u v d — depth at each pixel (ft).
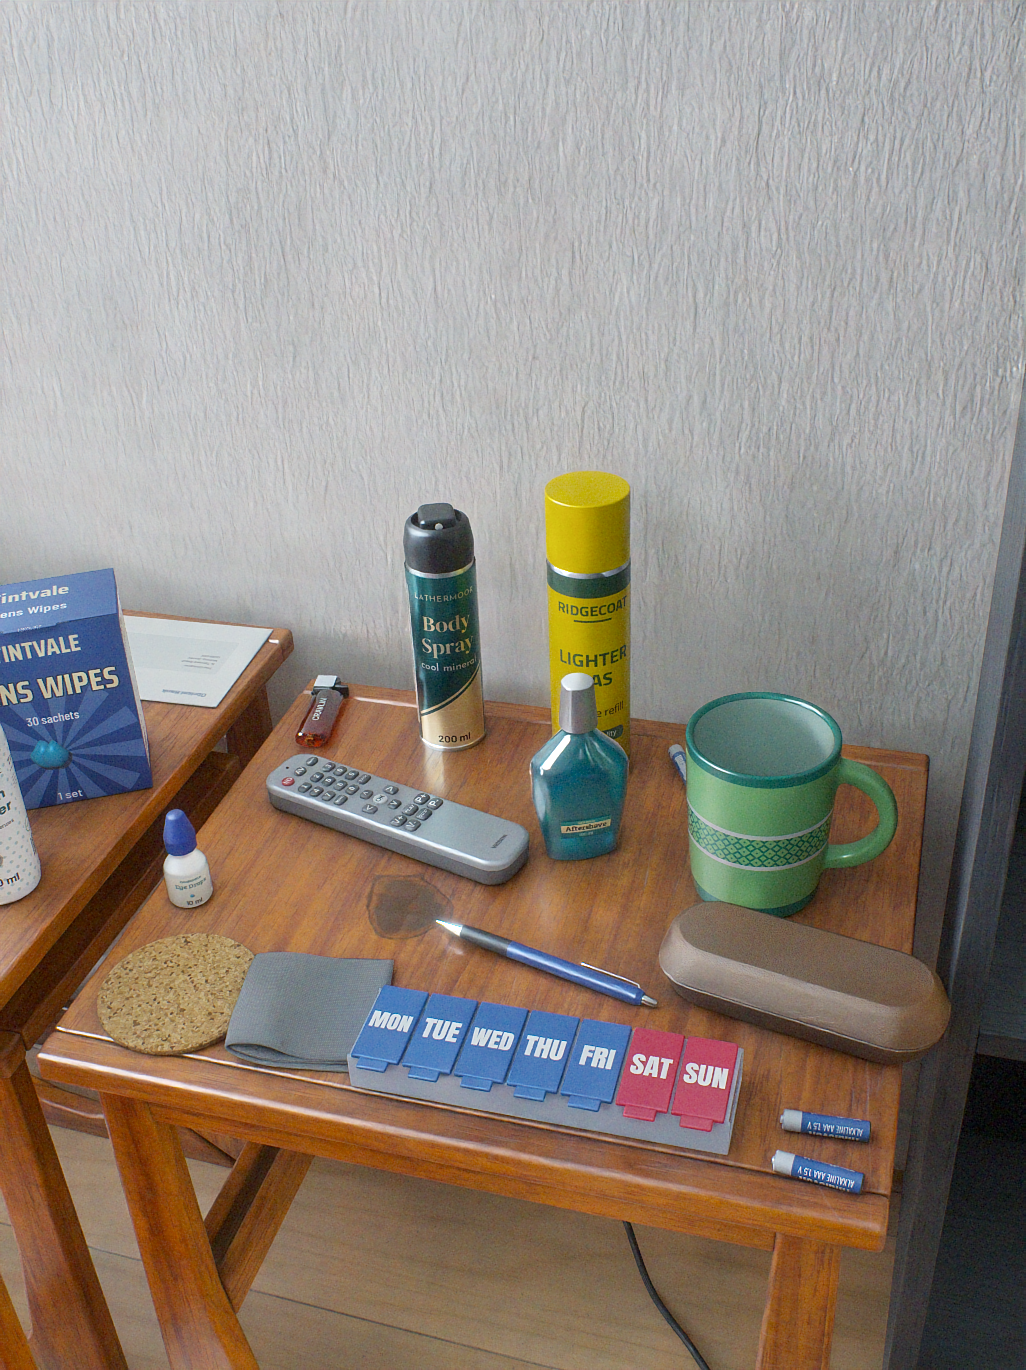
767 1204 2.332
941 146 2.793
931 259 2.907
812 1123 2.426
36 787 3.112
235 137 3.208
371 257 3.261
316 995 2.741
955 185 2.822
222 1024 2.694
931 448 3.108
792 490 3.252
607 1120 2.490
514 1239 4.103
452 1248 4.087
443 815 3.114
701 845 2.859
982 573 3.220
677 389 3.209
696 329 3.126
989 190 2.808
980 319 2.939
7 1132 3.040
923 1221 3.008
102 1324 3.408
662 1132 2.463
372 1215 4.191
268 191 3.251
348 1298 3.966
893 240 2.910
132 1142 2.826
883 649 3.389
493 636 3.695
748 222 2.977
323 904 2.992
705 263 3.047
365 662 3.860
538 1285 3.975
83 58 3.215
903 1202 3.856
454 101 3.025
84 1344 3.421
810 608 3.391
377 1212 4.199
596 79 2.918
